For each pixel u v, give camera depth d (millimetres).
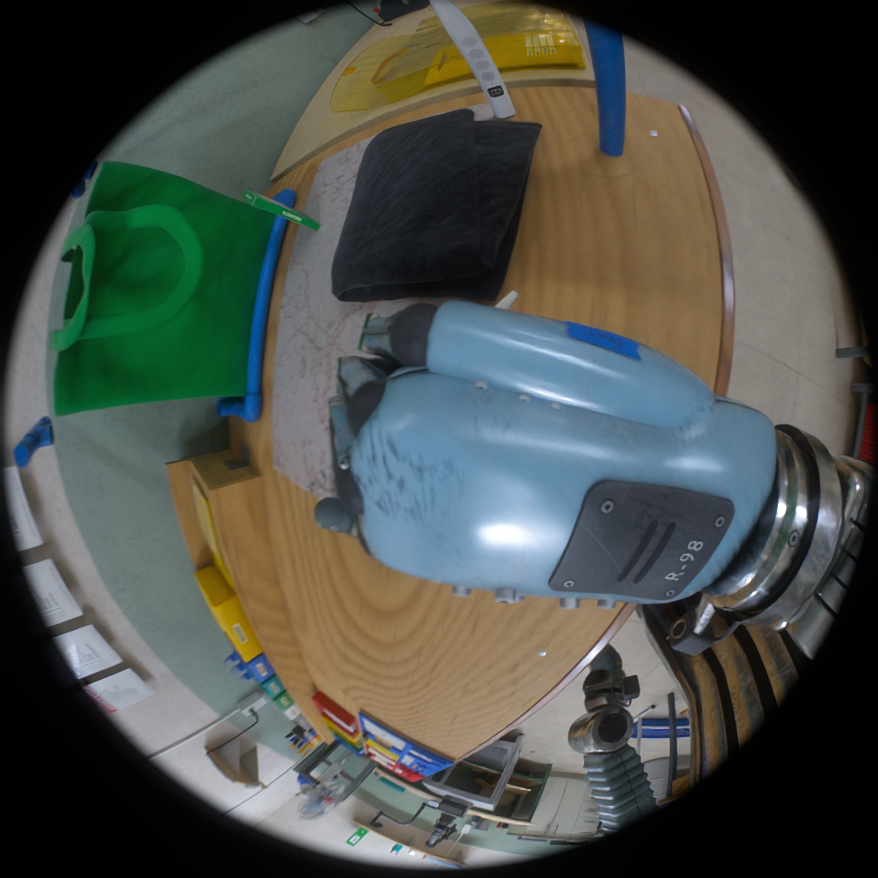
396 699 350
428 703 306
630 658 774
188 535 367
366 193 180
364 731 487
